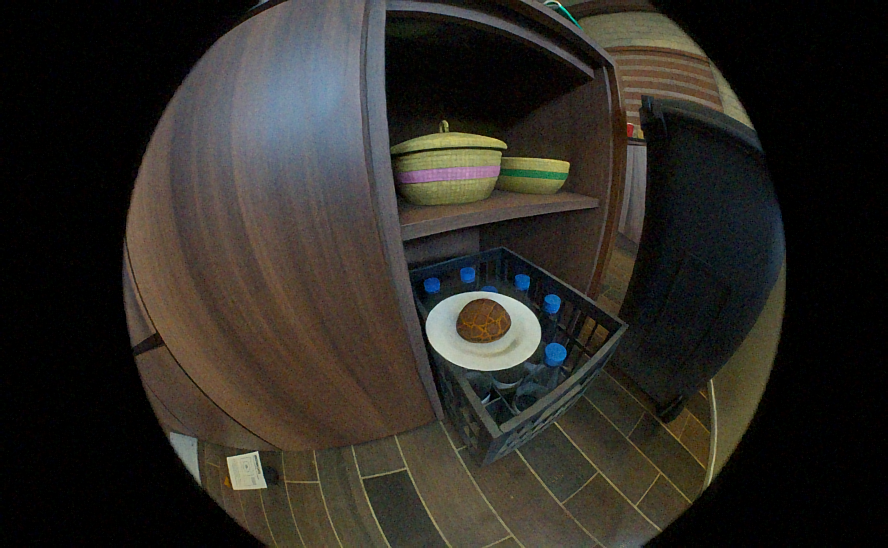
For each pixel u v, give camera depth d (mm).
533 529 157
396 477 312
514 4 94
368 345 227
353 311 200
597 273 458
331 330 196
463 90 556
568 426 394
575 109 329
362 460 341
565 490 234
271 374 176
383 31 93
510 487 279
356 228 167
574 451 325
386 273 199
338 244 165
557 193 407
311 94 94
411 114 592
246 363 152
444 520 211
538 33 157
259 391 173
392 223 201
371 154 162
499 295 377
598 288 476
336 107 111
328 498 210
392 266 222
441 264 507
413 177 279
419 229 236
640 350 389
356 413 277
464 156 257
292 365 188
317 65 80
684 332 250
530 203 299
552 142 438
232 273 118
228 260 112
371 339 225
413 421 363
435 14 111
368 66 114
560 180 357
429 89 514
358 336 215
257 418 184
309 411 230
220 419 133
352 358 225
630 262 1131
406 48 254
